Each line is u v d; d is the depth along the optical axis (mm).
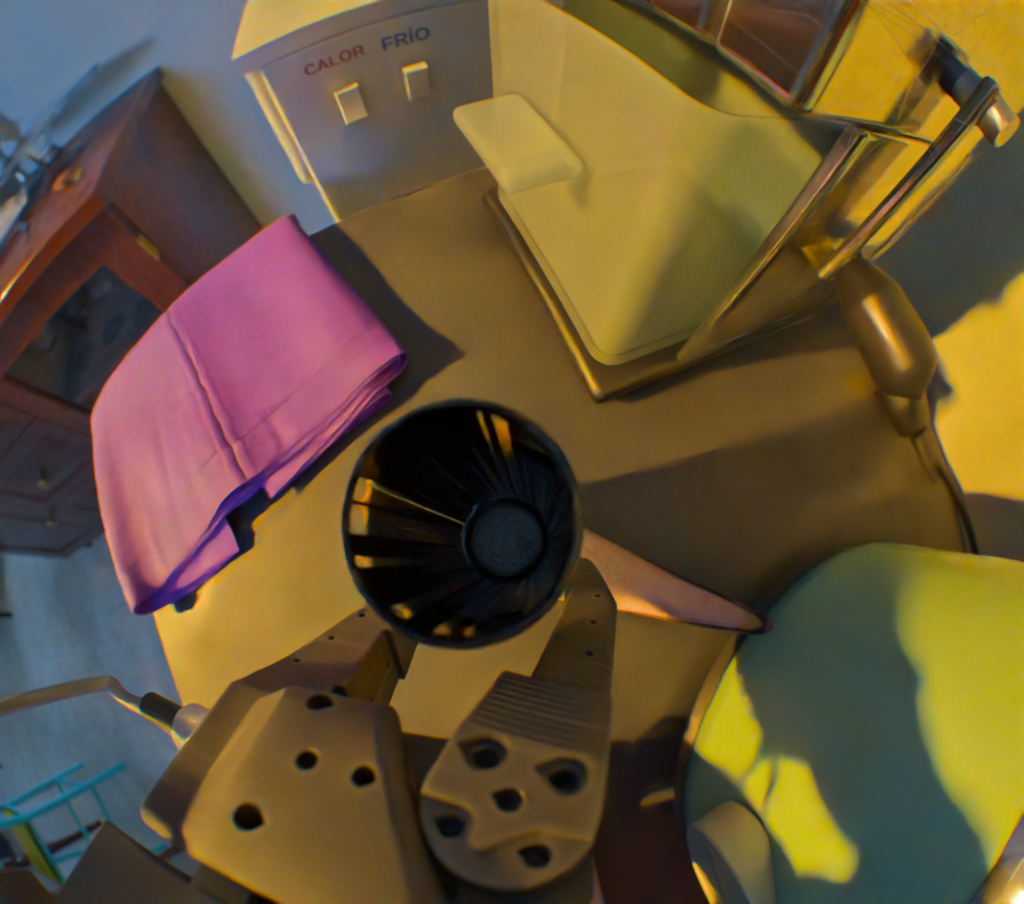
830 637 93
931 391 185
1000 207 75
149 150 332
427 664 151
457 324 180
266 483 160
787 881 52
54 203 231
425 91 173
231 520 165
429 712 147
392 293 185
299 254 175
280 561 161
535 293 182
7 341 262
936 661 54
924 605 70
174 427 164
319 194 810
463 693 148
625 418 169
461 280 185
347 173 214
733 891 64
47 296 273
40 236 218
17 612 947
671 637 150
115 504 156
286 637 154
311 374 168
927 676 54
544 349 176
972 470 161
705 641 149
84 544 884
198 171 489
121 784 807
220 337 175
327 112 166
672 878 122
